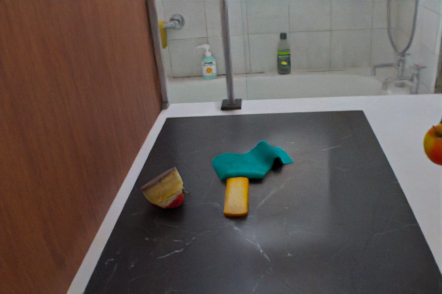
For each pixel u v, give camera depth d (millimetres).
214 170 915
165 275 647
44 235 573
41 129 577
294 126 1072
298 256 659
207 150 998
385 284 587
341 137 998
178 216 780
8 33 498
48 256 580
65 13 652
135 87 1006
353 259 640
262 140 962
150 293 615
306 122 1086
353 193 794
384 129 1017
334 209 757
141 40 1061
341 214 742
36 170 561
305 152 949
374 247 658
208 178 888
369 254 646
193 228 745
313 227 718
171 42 2031
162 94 1248
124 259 686
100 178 781
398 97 1185
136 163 973
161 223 765
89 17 745
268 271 636
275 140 1013
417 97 1175
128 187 884
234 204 768
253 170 886
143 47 1078
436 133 546
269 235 711
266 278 624
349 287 591
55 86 620
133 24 999
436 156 537
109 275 655
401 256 633
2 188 482
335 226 714
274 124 1092
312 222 730
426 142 551
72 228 659
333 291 588
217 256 676
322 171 873
